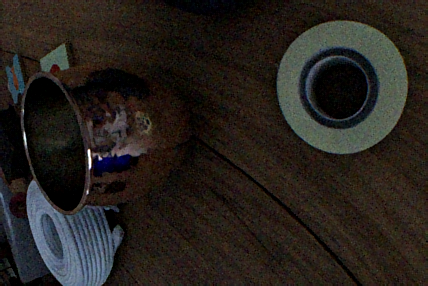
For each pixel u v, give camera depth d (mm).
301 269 119
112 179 125
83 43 196
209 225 175
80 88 104
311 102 69
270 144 109
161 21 123
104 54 183
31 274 1247
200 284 206
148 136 114
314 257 109
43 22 227
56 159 188
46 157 183
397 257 65
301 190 103
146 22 132
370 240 76
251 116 111
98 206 150
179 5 91
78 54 210
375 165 63
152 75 118
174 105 119
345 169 77
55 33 221
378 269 75
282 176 111
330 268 101
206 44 109
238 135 124
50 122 173
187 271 215
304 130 77
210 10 82
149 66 153
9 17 281
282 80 74
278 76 75
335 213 90
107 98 105
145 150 118
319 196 95
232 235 159
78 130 188
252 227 142
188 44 119
